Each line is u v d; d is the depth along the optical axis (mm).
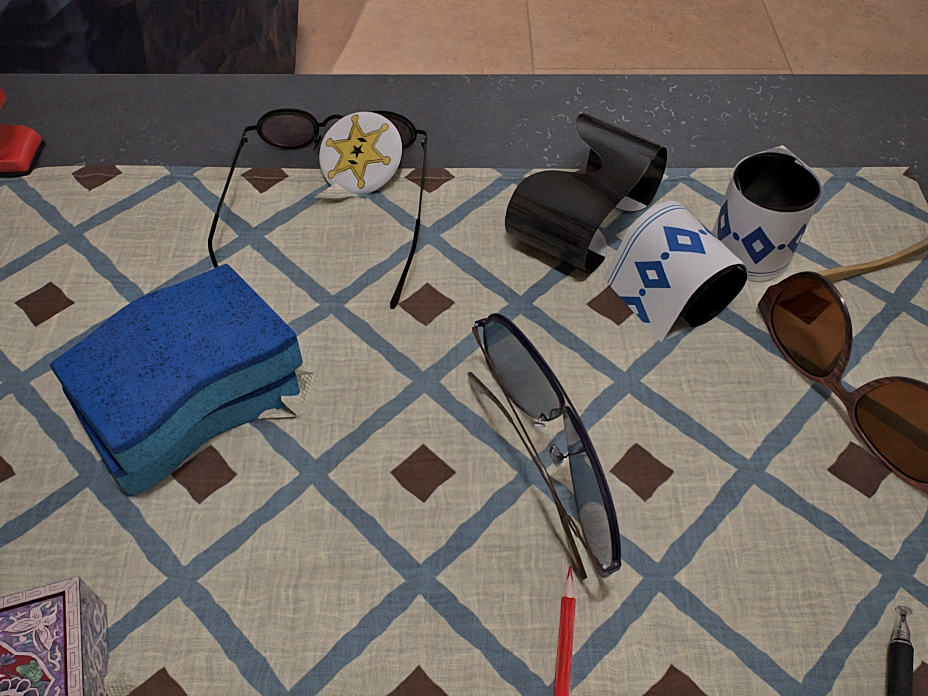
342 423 436
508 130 584
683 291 449
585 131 508
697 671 362
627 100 605
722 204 488
